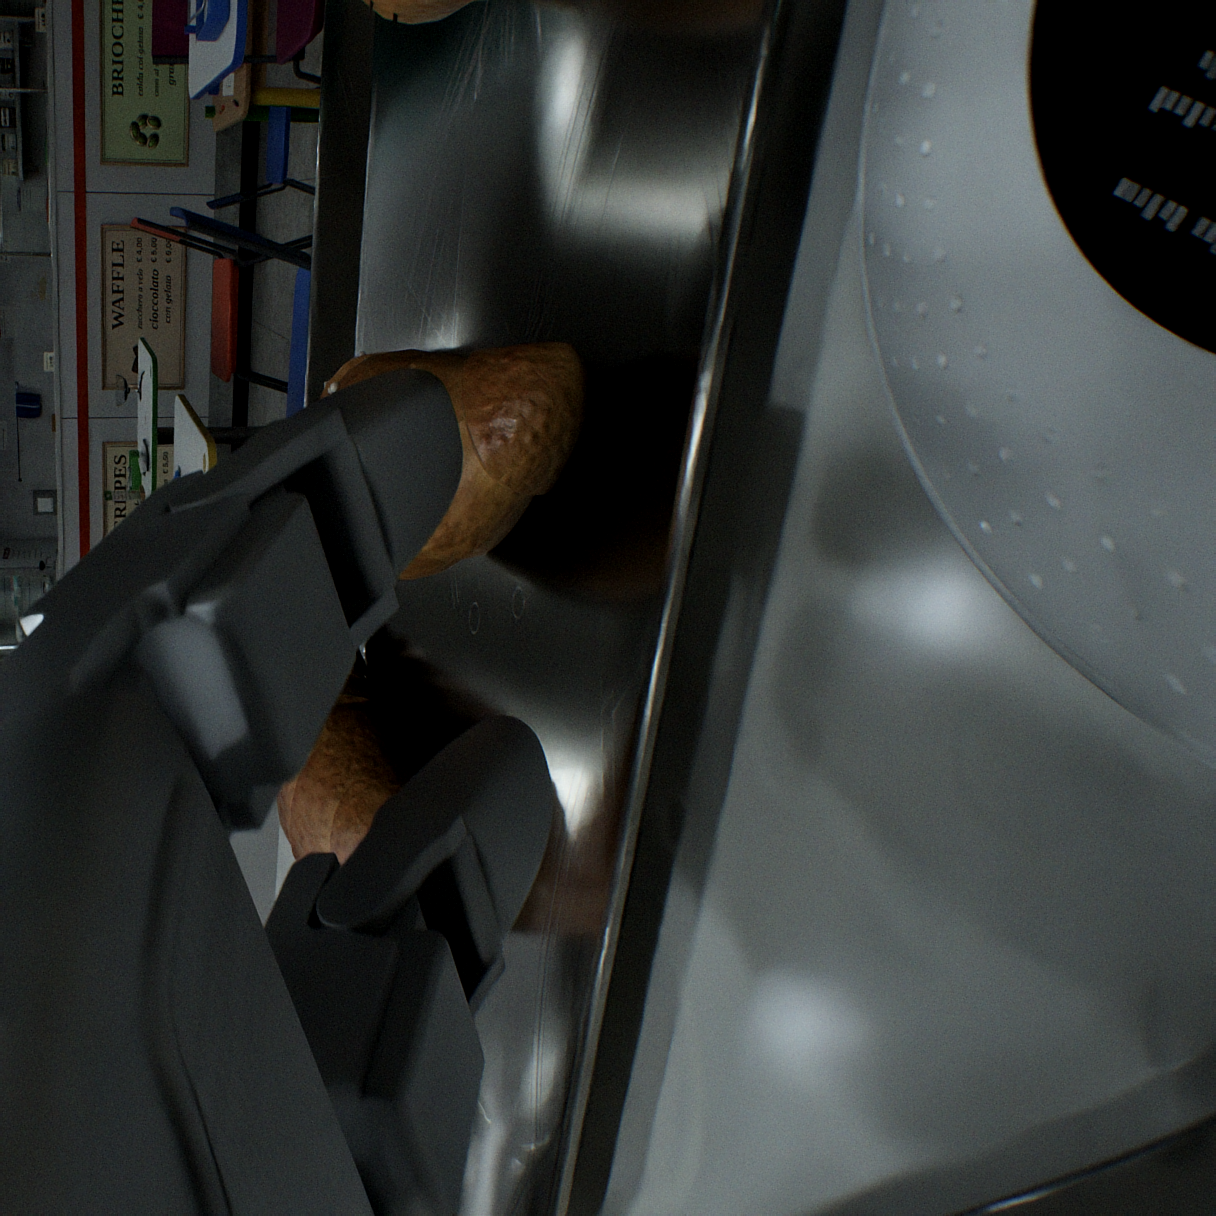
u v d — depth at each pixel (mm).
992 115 89
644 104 188
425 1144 102
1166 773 103
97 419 4844
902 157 101
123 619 83
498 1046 262
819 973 152
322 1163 62
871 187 112
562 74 218
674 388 180
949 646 129
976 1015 126
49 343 6997
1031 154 86
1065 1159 115
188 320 4742
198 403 4885
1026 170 86
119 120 4397
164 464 4963
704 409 151
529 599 240
